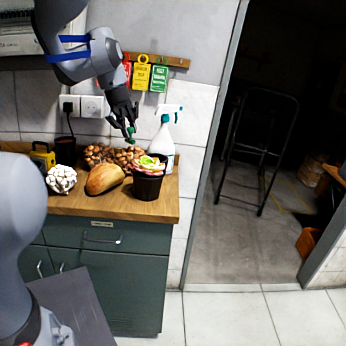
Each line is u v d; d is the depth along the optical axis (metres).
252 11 3.392
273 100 4.549
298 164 4.448
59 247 0.718
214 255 1.896
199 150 0.981
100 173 0.666
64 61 0.434
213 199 2.605
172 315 1.379
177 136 0.928
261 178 3.399
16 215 0.168
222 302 1.541
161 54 0.722
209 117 0.898
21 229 0.177
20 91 0.680
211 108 0.876
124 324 1.065
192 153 0.985
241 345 1.307
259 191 3.029
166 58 0.725
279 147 5.169
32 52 0.523
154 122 0.876
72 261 0.762
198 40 0.709
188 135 0.932
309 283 1.763
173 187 0.831
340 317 1.611
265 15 3.454
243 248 2.044
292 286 1.791
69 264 0.769
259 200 2.827
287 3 2.972
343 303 1.735
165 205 0.730
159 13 0.629
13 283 0.237
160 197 0.760
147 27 0.653
